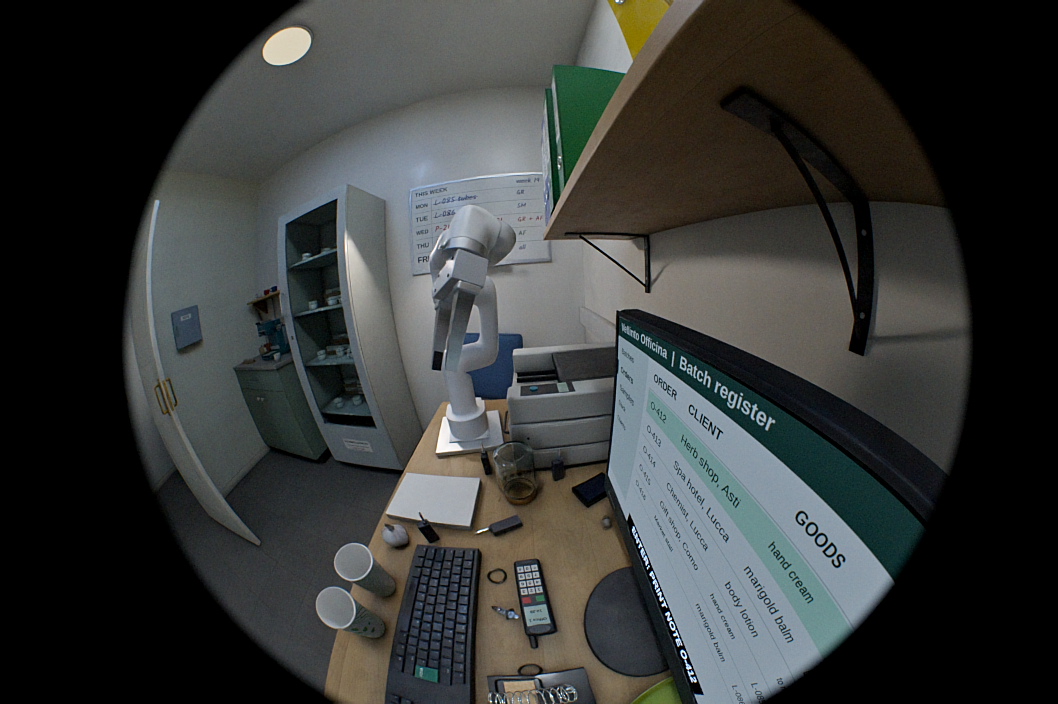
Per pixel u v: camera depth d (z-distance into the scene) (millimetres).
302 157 956
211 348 642
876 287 88
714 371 139
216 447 510
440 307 394
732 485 110
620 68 465
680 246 501
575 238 745
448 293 374
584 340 1633
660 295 631
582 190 278
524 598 240
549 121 371
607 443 572
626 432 309
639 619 180
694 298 480
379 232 1218
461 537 375
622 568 290
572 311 1572
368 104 834
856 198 73
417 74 734
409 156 1170
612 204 343
